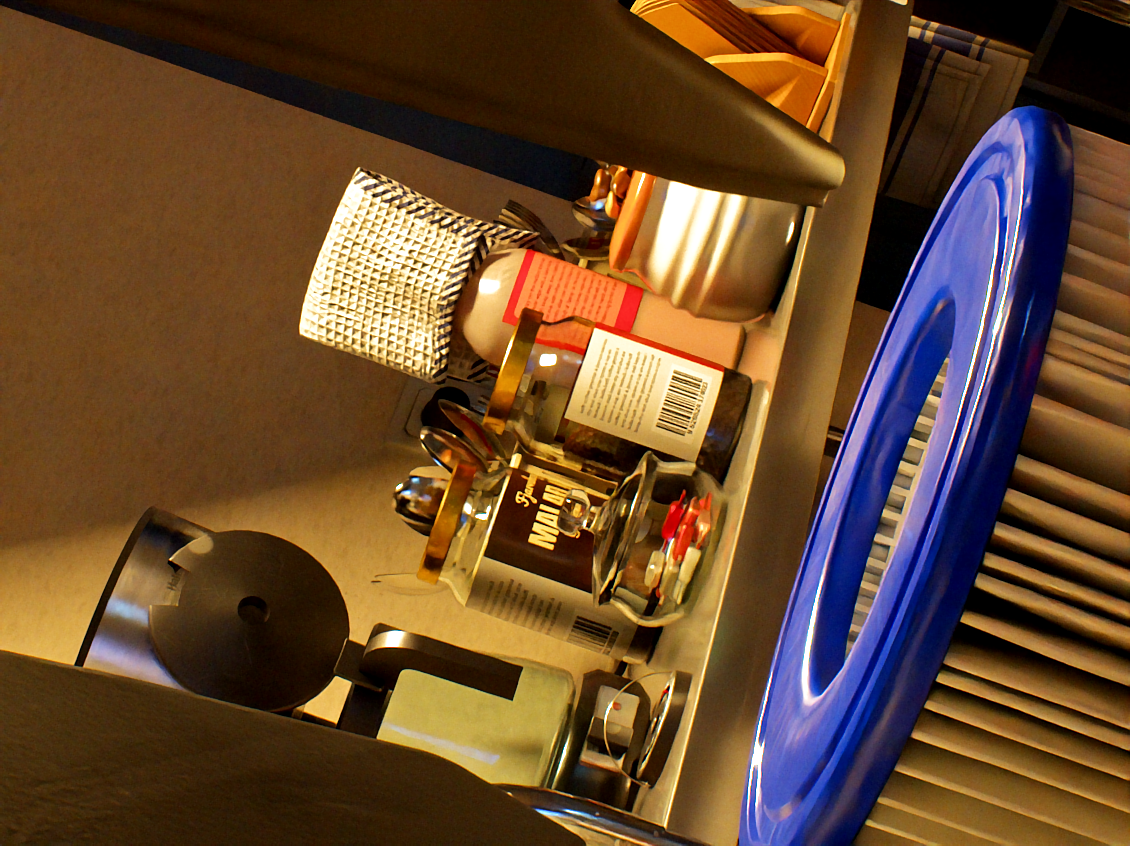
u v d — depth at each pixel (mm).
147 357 2075
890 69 1615
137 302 2118
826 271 1455
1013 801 272
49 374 2037
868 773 272
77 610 1870
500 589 1603
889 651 269
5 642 1833
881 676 270
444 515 1606
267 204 2241
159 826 123
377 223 1755
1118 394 270
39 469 1962
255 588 1387
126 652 1385
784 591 1267
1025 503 266
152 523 1450
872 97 1588
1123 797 270
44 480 1955
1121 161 297
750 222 1576
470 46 101
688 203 1582
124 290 2125
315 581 1406
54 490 1950
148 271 2148
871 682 272
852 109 1575
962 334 294
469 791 139
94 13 85
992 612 277
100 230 2172
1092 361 271
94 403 2025
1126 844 271
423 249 1747
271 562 1404
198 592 1381
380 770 138
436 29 99
